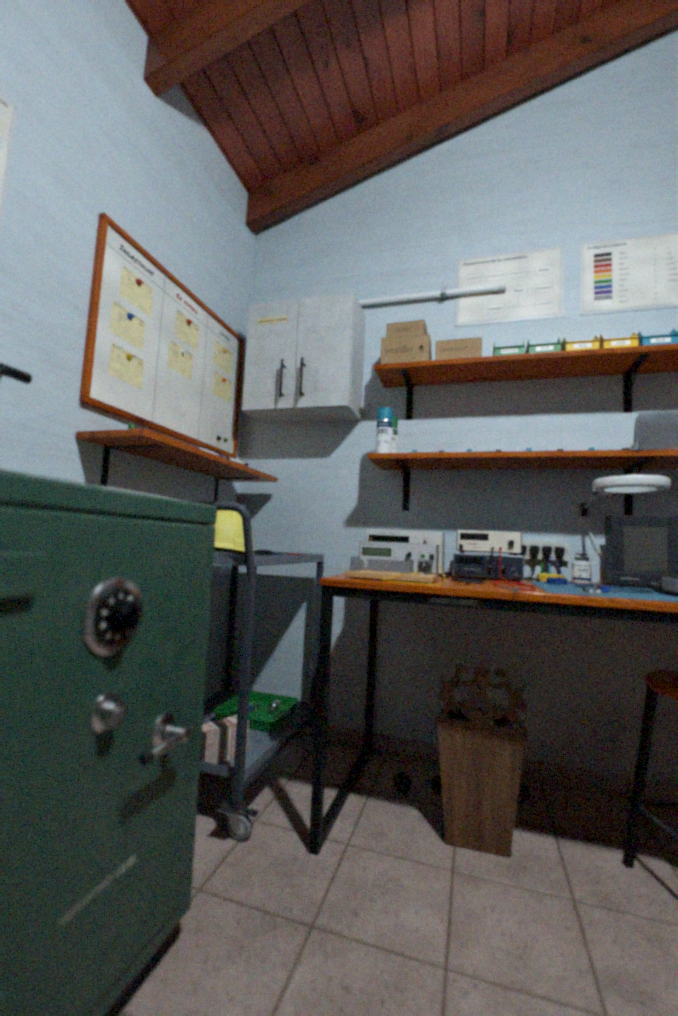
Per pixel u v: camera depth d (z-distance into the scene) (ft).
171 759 2.866
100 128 4.420
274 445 7.088
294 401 6.255
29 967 1.934
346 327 6.125
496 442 6.096
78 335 4.256
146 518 2.663
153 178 5.168
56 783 2.060
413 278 6.662
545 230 6.159
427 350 5.828
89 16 4.241
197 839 4.163
